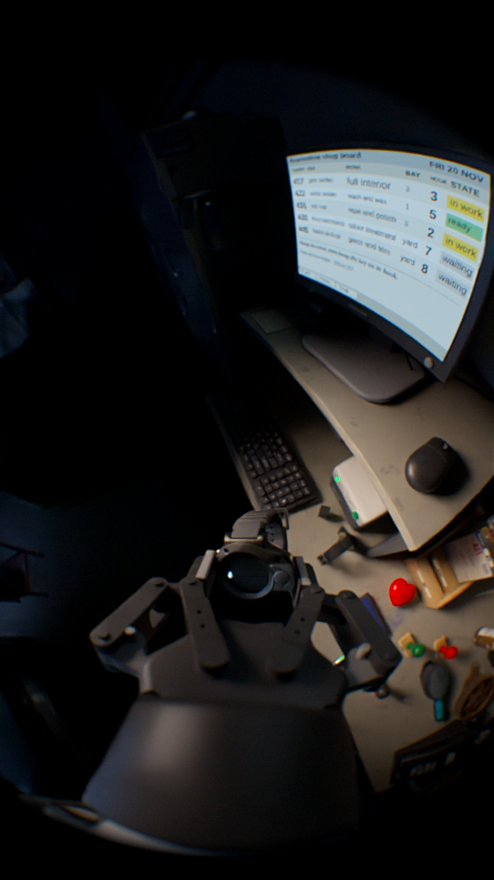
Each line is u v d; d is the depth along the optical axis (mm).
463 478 235
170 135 197
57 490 1945
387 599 365
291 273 747
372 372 346
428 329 188
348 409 343
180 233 542
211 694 52
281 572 129
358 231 183
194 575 135
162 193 415
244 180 359
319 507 511
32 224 2944
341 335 407
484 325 229
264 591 137
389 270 188
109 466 1951
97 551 1582
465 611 265
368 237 178
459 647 221
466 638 224
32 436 2643
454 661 206
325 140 169
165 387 2253
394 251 161
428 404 306
